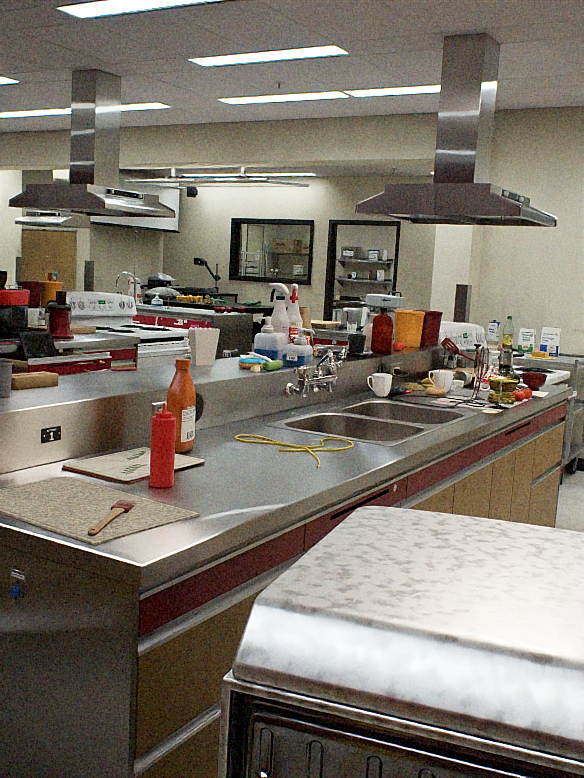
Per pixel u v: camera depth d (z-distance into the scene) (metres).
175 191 12.975
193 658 1.622
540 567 1.351
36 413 2.019
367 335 3.983
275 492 1.926
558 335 6.346
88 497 1.786
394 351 4.012
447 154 4.705
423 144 6.922
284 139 7.576
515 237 6.611
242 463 2.191
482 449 3.085
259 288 12.642
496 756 1.026
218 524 1.665
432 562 1.346
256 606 1.158
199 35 4.924
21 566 1.574
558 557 1.406
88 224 9.971
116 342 5.425
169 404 2.249
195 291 12.570
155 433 1.896
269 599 1.165
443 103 4.690
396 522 1.552
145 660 1.492
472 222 5.044
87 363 4.856
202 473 2.063
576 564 1.375
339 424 3.035
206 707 1.682
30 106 7.613
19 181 10.880
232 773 1.160
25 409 1.989
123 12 4.566
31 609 1.571
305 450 2.381
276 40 4.938
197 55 5.400
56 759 1.575
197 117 7.693
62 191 5.865
